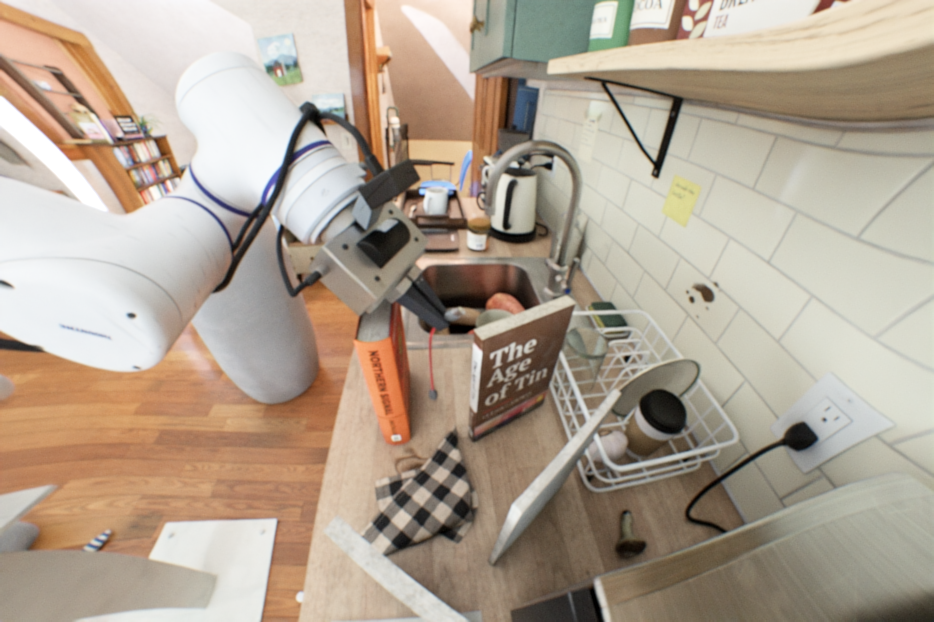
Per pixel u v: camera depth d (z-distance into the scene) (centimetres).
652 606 12.1
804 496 28.1
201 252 22.4
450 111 404.1
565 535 35.3
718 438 42.2
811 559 13.2
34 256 13.4
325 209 26.6
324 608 26.9
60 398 126.8
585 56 35.2
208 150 23.3
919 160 19.7
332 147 28.2
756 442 35.4
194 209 23.2
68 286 13.5
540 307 36.2
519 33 47.2
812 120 26.7
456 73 330.6
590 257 84.0
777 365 33.0
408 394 47.6
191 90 20.7
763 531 14.5
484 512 37.2
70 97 214.6
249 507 104.2
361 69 171.2
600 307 69.3
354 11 149.1
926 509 15.6
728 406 40.7
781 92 18.2
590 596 12.9
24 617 45.3
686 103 44.3
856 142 22.9
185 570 71.6
